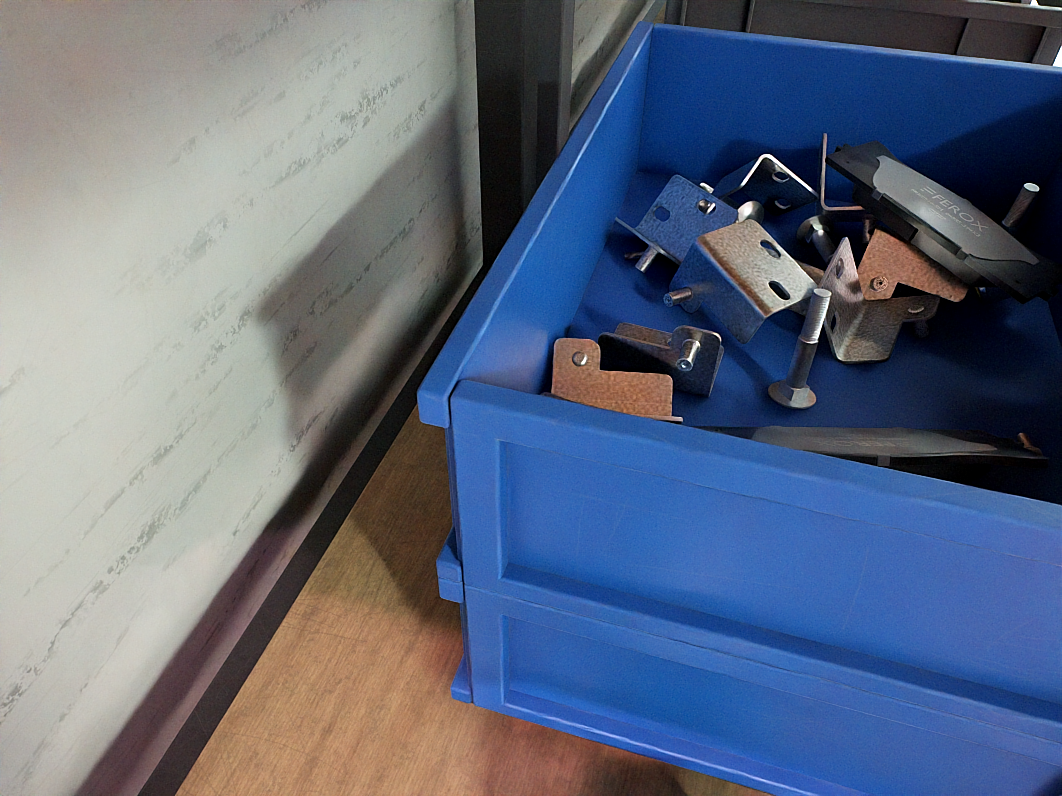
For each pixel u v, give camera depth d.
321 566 0.494
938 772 0.349
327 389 0.634
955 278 0.478
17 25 0.315
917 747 0.341
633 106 0.537
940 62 0.509
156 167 0.403
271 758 0.408
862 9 0.829
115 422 0.414
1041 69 0.497
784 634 0.316
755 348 0.460
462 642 0.457
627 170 0.570
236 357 0.506
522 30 0.675
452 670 0.444
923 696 0.302
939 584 0.273
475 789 0.398
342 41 0.546
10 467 0.357
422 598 0.478
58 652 0.410
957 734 0.311
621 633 0.333
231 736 0.416
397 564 0.496
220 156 0.449
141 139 0.390
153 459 0.450
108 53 0.360
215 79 0.432
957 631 0.286
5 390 0.346
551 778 0.402
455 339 0.294
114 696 0.461
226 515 0.533
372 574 0.490
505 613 0.349
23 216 0.336
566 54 0.820
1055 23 0.779
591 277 0.510
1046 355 0.458
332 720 0.423
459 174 0.811
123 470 0.428
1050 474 0.390
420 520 0.521
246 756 0.408
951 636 0.289
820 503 0.252
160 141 0.402
